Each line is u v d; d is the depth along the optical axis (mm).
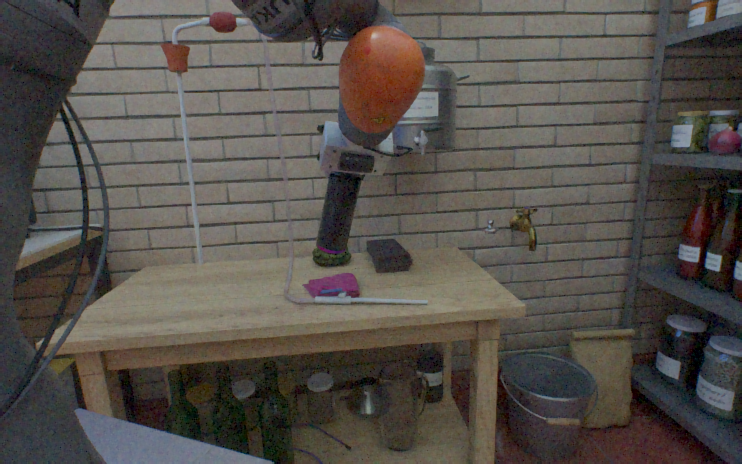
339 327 817
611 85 1252
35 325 1236
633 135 1296
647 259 1403
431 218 1289
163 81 1121
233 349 857
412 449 1069
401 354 1389
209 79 1130
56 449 368
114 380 864
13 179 362
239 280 1067
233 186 1203
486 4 1161
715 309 1059
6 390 319
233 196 1209
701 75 1275
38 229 1094
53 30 318
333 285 979
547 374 1343
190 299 949
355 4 570
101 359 822
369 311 847
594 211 1342
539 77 1223
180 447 557
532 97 1235
